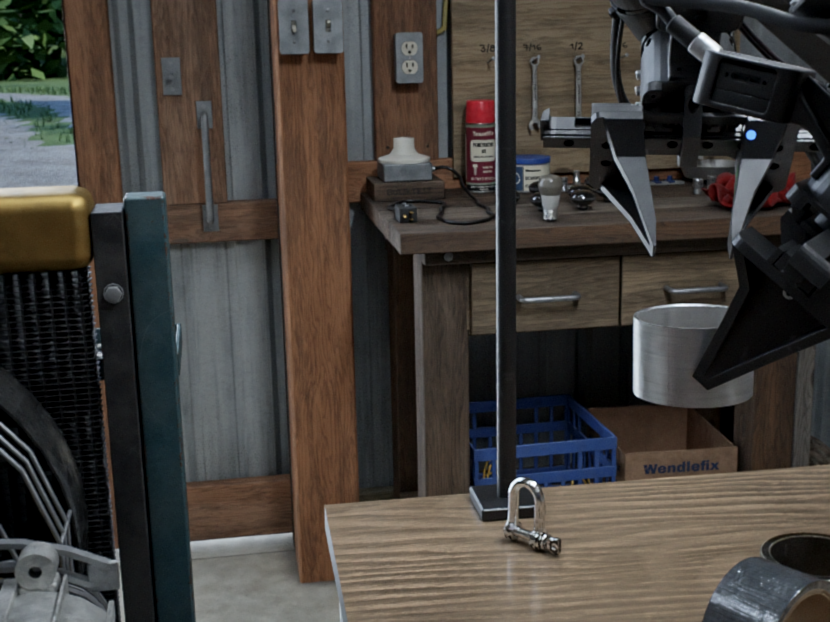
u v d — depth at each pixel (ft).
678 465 7.951
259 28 8.668
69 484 3.269
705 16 2.105
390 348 8.707
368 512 3.644
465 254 7.072
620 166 2.184
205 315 9.023
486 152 8.367
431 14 8.414
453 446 7.475
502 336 3.509
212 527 9.287
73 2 8.234
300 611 8.322
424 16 8.409
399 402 8.546
